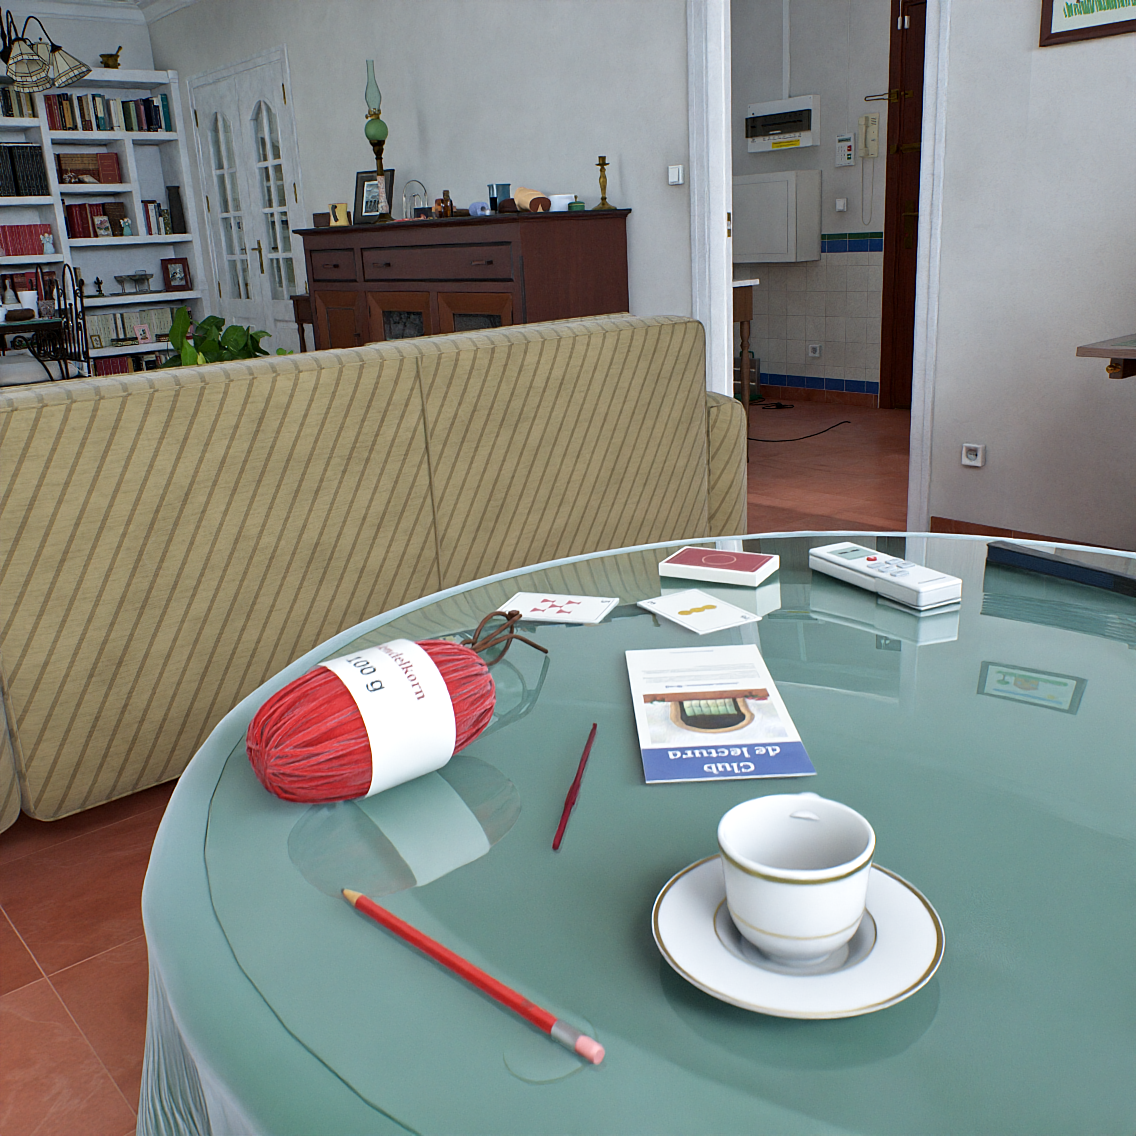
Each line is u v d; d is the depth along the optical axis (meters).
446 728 0.644
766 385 6.773
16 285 7.050
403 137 5.476
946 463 3.584
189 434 1.918
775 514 4.079
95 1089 1.442
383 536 2.203
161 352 7.886
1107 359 3.123
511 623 0.839
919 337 3.545
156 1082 0.579
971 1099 0.413
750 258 6.366
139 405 1.861
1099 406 3.169
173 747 2.009
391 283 4.825
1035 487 3.371
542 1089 0.427
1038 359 3.275
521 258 4.114
